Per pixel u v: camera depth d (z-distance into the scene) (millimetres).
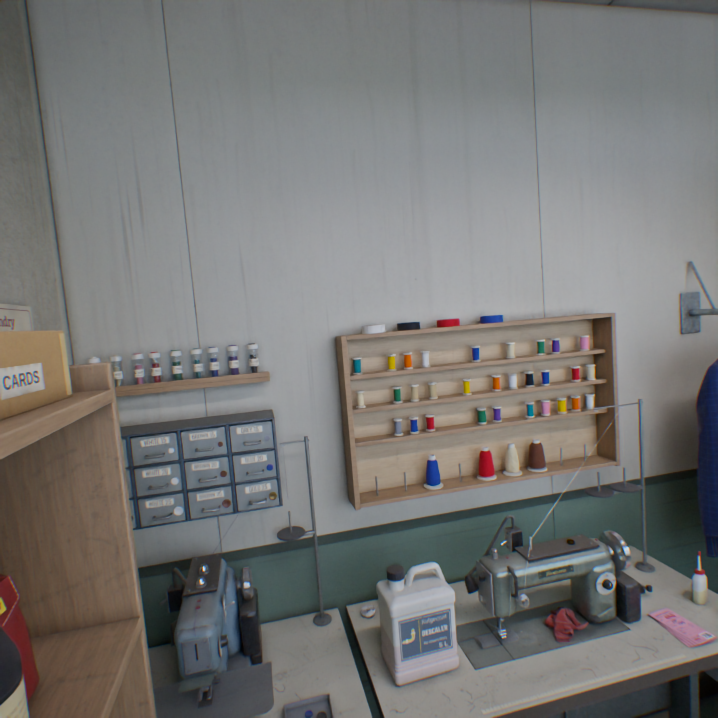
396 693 1203
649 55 1727
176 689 1152
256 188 1451
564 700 1151
